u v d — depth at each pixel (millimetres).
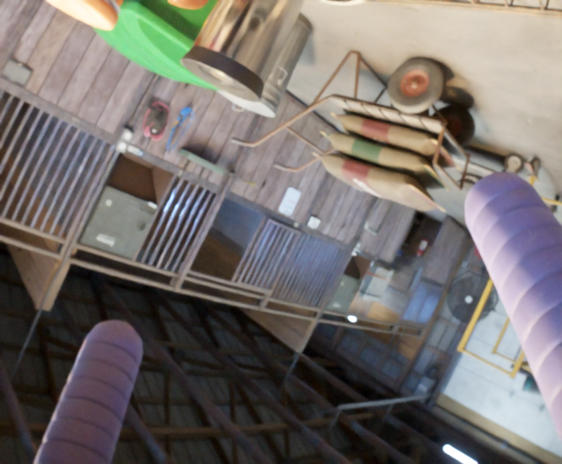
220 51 414
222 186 4466
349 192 5828
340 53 3066
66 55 3240
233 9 422
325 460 6060
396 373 8681
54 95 3239
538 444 6264
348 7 2376
